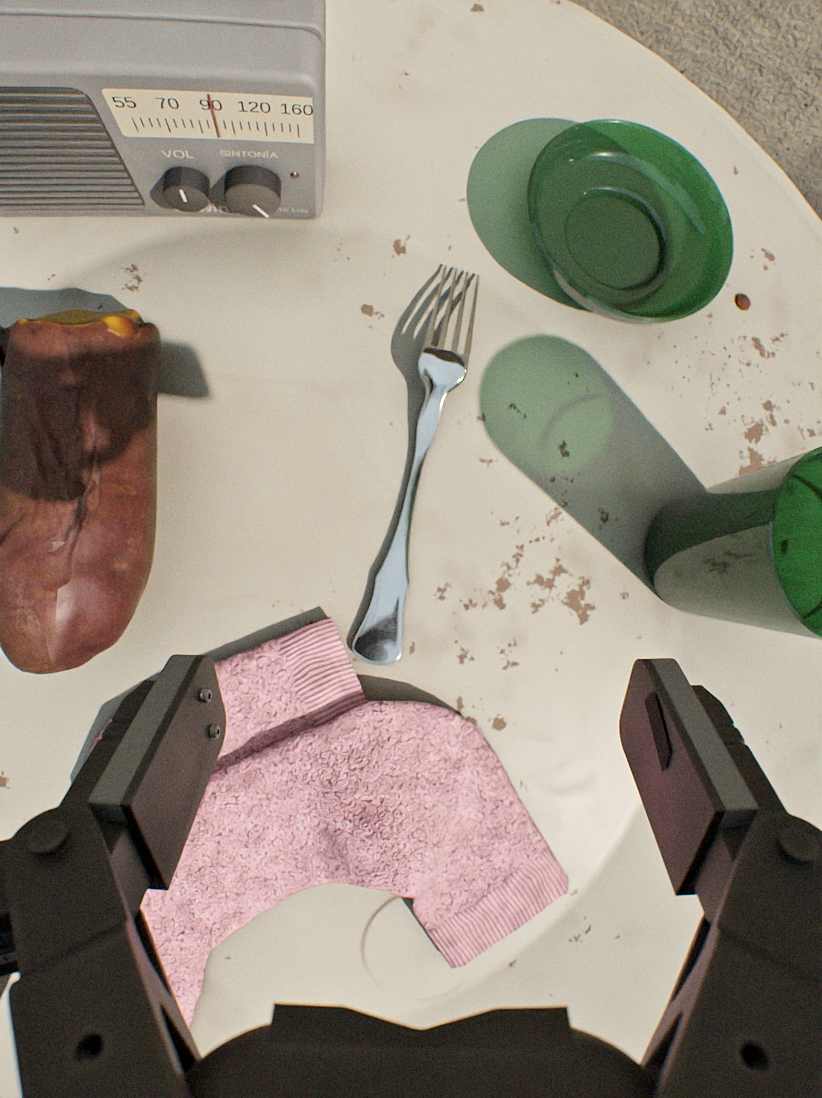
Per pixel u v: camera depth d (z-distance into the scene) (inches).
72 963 2.01
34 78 6.43
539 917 10.27
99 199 9.07
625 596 10.83
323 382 10.18
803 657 11.40
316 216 10.11
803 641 11.41
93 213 9.51
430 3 10.91
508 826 9.93
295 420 10.07
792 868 2.57
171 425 9.74
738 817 2.97
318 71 6.96
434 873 9.17
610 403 11.02
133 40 6.44
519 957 10.21
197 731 3.97
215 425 9.86
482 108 10.94
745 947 2.10
